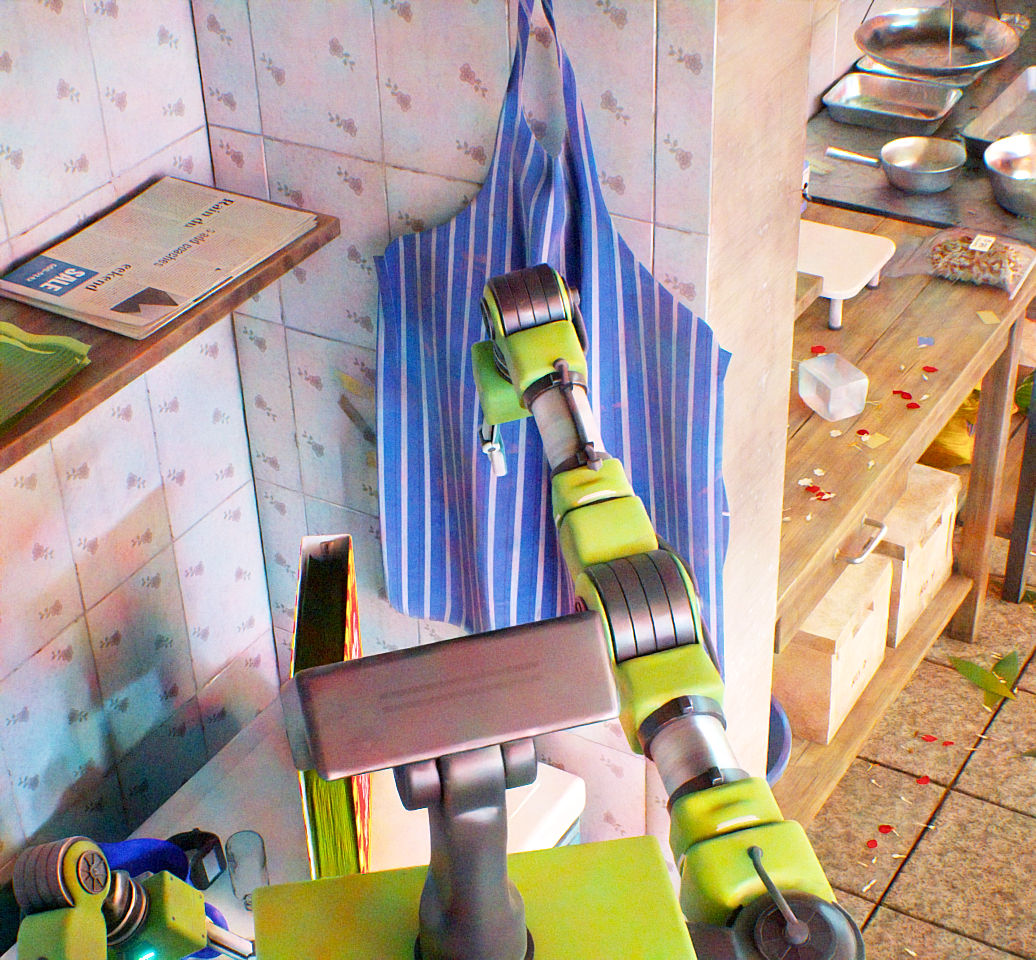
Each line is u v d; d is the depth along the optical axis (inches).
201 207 78.48
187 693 94.35
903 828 123.54
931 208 129.38
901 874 120.33
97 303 72.19
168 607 90.96
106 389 68.79
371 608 94.25
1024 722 131.11
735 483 82.44
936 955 114.88
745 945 53.38
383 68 76.61
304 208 82.77
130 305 71.90
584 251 74.26
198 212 78.14
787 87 74.89
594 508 63.20
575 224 75.17
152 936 68.99
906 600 128.12
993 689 133.74
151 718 92.36
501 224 75.95
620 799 92.00
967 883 119.44
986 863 120.73
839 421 107.37
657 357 75.40
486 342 70.99
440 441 84.61
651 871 53.50
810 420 107.59
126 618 88.42
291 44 78.44
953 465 142.48
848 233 118.89
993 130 138.63
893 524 126.34
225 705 97.58
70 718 87.00
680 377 74.65
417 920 52.43
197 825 85.26
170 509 88.89
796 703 121.32
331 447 89.71
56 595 83.69
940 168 133.17
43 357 68.92
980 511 131.60
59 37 74.27
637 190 73.29
